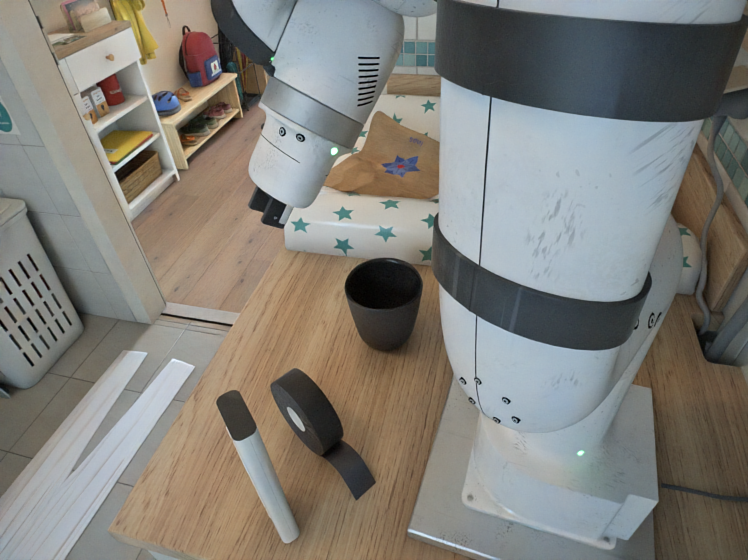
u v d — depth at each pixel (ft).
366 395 1.743
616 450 1.224
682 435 1.561
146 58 9.074
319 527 1.402
